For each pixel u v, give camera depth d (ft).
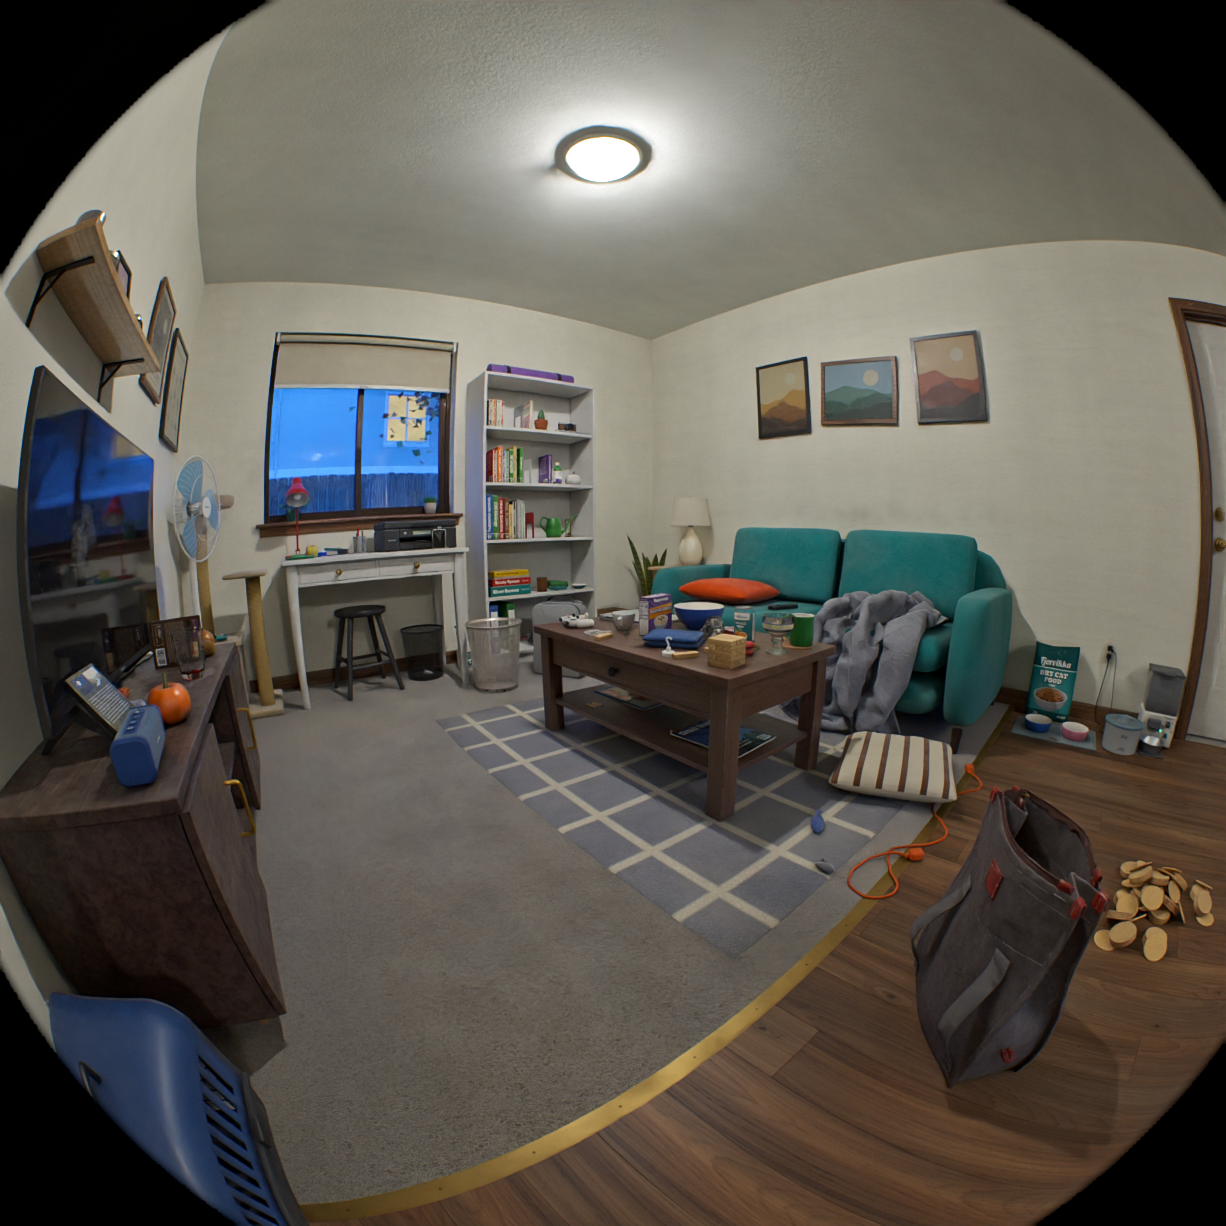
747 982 2.502
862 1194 0.947
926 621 5.861
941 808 4.228
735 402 10.680
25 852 0.788
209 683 2.941
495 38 2.406
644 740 5.229
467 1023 2.131
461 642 8.770
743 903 3.251
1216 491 3.674
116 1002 0.738
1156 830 2.813
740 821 4.394
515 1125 1.495
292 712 6.901
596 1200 1.096
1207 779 3.170
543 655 6.563
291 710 6.986
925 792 4.166
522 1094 1.694
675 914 3.175
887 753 4.759
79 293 1.225
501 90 3.310
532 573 11.160
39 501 1.131
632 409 12.401
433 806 4.599
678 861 3.820
